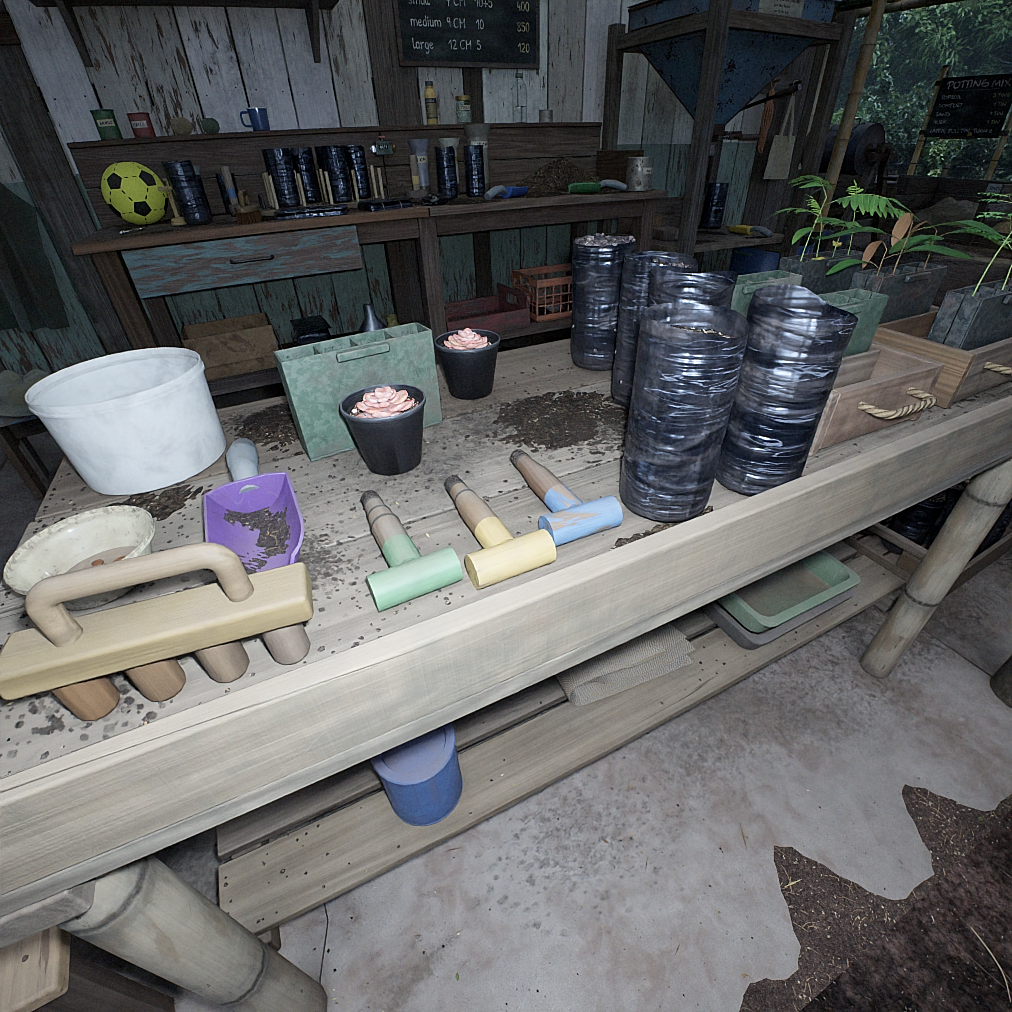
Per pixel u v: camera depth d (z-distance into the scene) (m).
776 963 0.664
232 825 0.642
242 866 0.603
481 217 1.920
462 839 0.806
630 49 2.314
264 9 1.786
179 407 0.522
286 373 0.516
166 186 1.613
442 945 0.693
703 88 1.932
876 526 1.199
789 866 0.761
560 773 0.689
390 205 1.782
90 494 0.539
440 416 0.643
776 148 2.999
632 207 2.175
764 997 0.638
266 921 0.557
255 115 1.838
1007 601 1.170
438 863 0.779
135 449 0.507
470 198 2.022
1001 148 5.336
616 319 0.712
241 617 0.304
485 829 0.818
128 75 1.720
